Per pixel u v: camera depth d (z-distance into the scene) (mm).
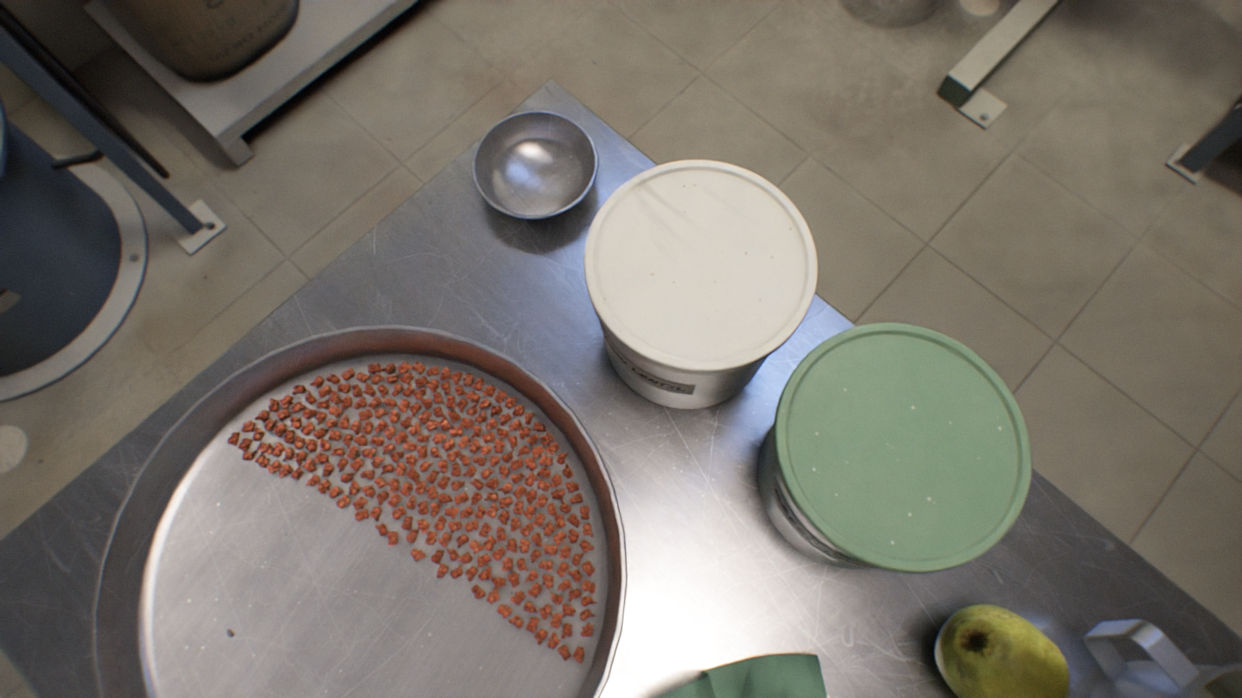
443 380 546
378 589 499
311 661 485
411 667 484
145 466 495
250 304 1501
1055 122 1634
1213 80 1668
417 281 573
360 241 584
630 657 486
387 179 1594
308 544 509
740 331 437
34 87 1121
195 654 487
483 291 570
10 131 1287
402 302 567
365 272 575
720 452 529
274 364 526
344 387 538
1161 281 1511
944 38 1709
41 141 1627
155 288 1513
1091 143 1617
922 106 1649
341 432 534
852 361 431
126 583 488
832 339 434
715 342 435
